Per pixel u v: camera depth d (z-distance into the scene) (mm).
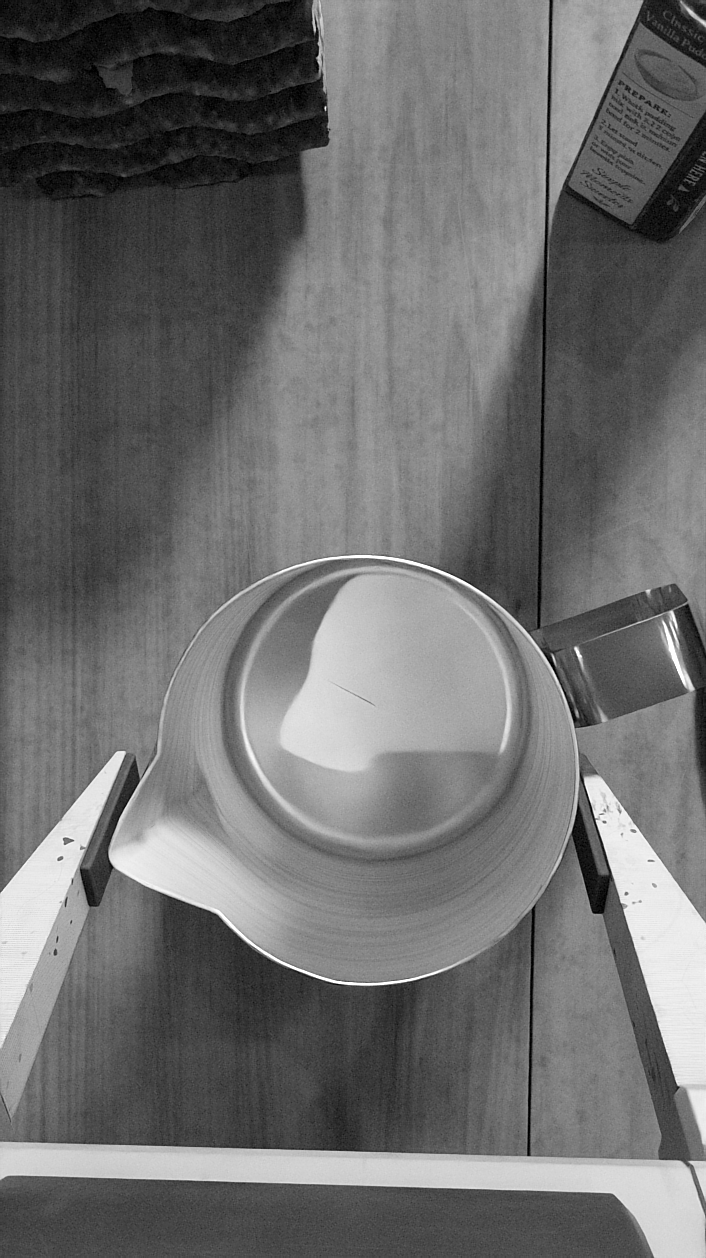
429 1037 263
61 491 266
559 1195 81
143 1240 73
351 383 260
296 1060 266
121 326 264
